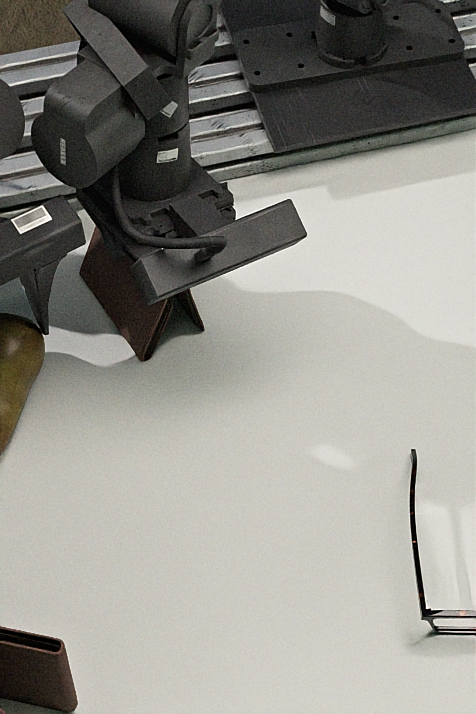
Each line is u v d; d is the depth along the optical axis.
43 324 1.115
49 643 0.922
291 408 1.141
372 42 1.258
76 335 1.179
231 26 1.316
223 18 1.322
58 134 0.949
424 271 1.218
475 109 1.262
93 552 1.069
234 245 1.003
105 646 1.028
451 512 1.090
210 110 1.296
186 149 1.035
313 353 1.171
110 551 1.070
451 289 1.208
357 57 1.266
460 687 1.013
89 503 1.092
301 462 1.114
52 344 1.173
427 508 1.092
